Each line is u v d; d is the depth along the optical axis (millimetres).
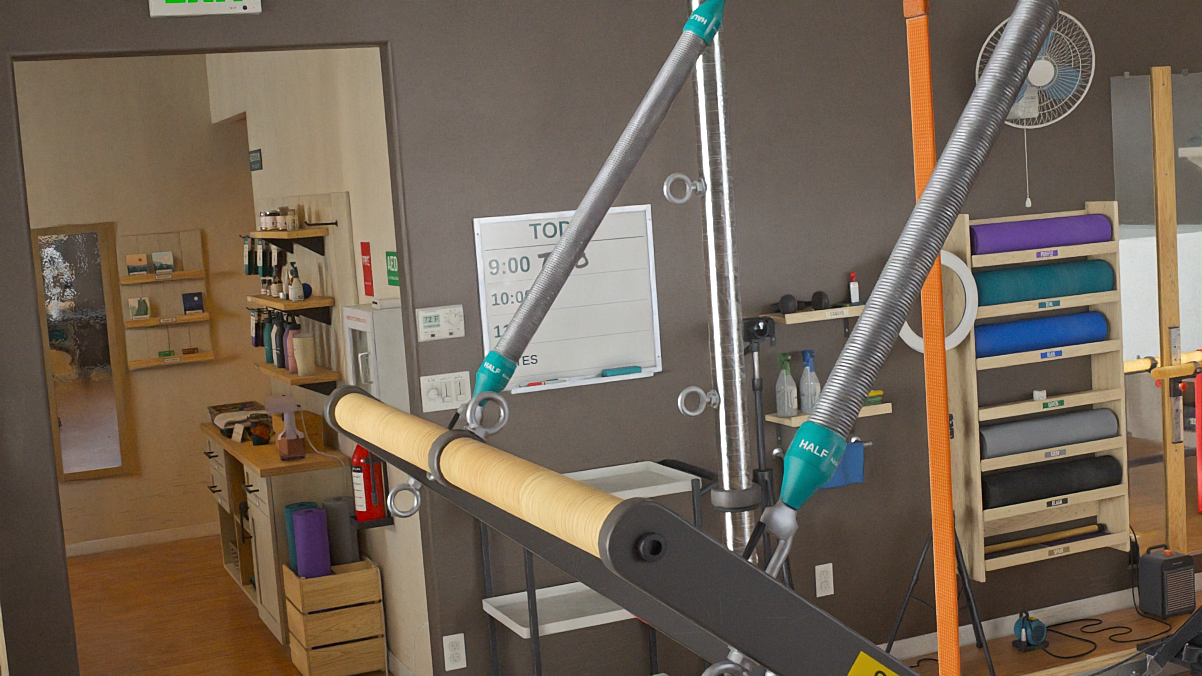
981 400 5703
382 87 5202
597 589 1357
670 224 5150
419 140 4789
